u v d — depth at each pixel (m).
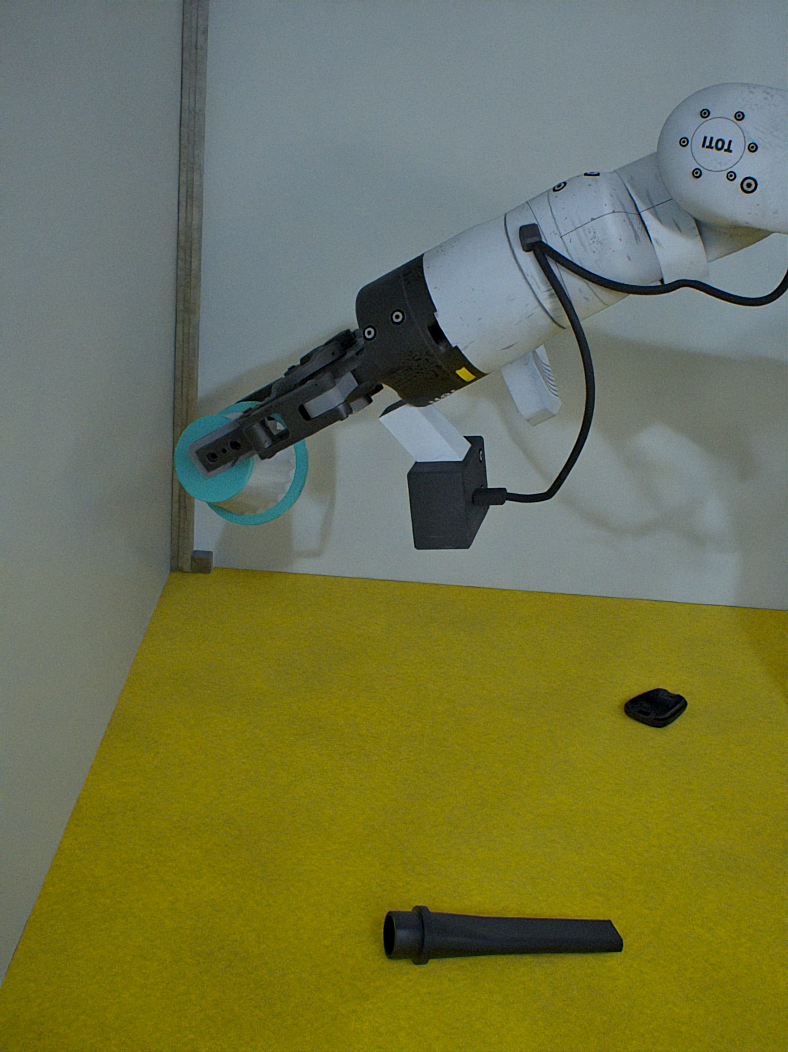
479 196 1.525
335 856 1.198
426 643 1.537
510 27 1.469
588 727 1.406
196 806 1.248
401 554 1.656
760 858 1.232
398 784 1.298
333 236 1.543
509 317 0.874
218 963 1.072
